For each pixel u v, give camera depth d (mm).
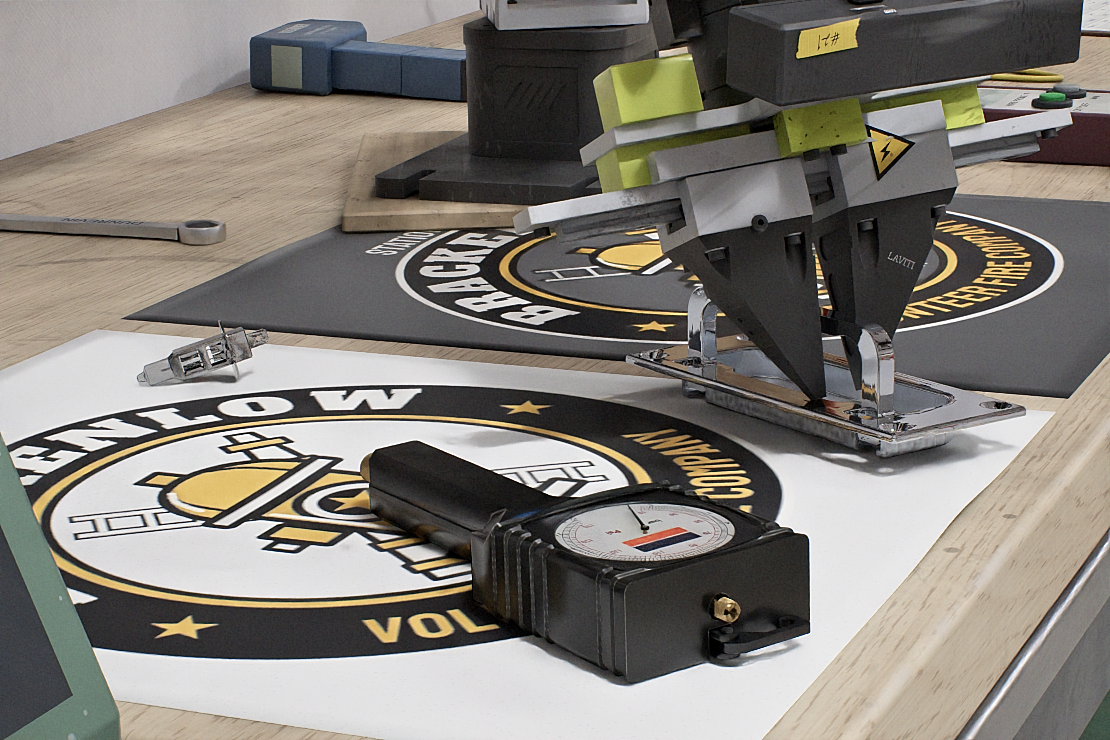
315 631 793
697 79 951
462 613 804
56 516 903
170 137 1595
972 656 816
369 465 882
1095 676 1138
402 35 1980
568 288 1199
